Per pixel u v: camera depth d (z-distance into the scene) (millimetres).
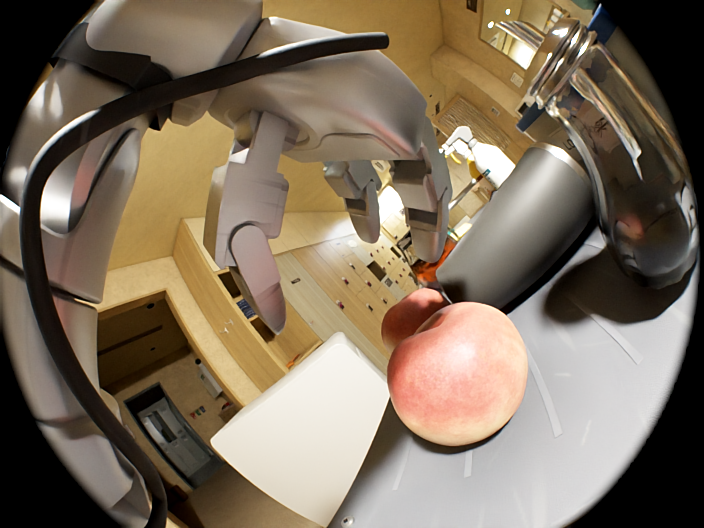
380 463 110
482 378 64
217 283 1459
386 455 116
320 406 671
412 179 102
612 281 60
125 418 1580
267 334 2006
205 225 77
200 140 1198
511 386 60
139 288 1307
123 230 1085
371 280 3295
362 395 688
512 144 2280
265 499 985
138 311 1768
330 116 61
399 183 108
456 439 63
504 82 1706
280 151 70
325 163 147
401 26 1345
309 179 2800
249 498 1049
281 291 91
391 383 93
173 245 1710
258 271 77
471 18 1086
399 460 102
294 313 1841
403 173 107
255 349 1410
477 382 64
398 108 65
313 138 77
